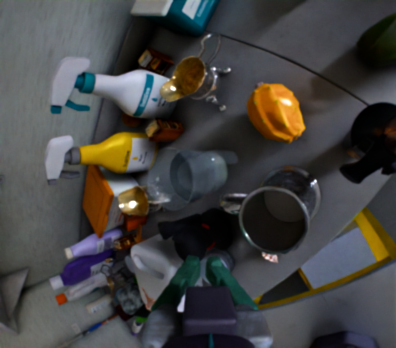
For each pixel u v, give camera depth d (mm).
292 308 425
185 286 174
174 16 258
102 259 633
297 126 220
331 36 199
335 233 240
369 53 147
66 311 695
